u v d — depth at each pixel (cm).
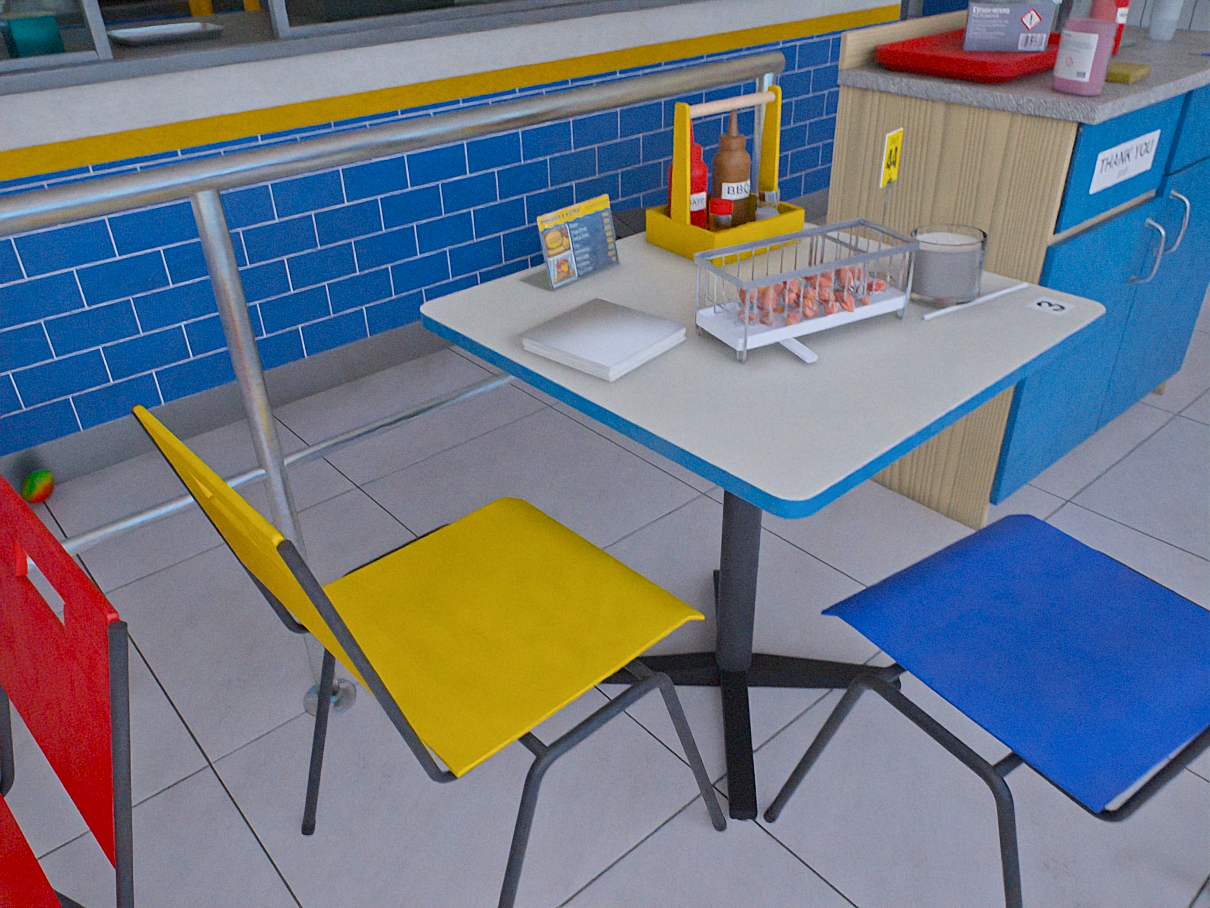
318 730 140.7
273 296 253.8
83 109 208.0
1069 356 198.9
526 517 141.2
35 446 228.4
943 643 116.4
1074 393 209.5
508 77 275.4
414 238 275.6
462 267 290.7
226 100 226.9
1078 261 182.9
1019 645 115.9
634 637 118.5
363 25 242.7
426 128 138.9
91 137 210.9
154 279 231.8
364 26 243.0
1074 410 213.7
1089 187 175.0
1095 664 112.7
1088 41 161.3
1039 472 214.2
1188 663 112.3
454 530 139.0
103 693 73.3
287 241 250.5
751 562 154.2
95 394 233.0
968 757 104.1
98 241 220.2
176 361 243.2
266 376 261.8
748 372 116.0
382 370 286.3
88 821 81.7
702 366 117.7
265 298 252.5
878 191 198.1
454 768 101.4
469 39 262.8
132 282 228.7
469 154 276.9
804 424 104.8
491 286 142.5
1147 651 114.3
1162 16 221.0
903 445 102.3
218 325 246.9
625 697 112.7
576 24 284.1
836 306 121.4
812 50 358.3
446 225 281.1
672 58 313.8
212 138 227.9
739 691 163.1
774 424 104.9
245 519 82.4
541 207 301.9
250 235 243.3
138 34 235.4
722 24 323.0
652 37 305.1
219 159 122.2
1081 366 205.9
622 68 301.6
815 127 377.0
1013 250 180.3
